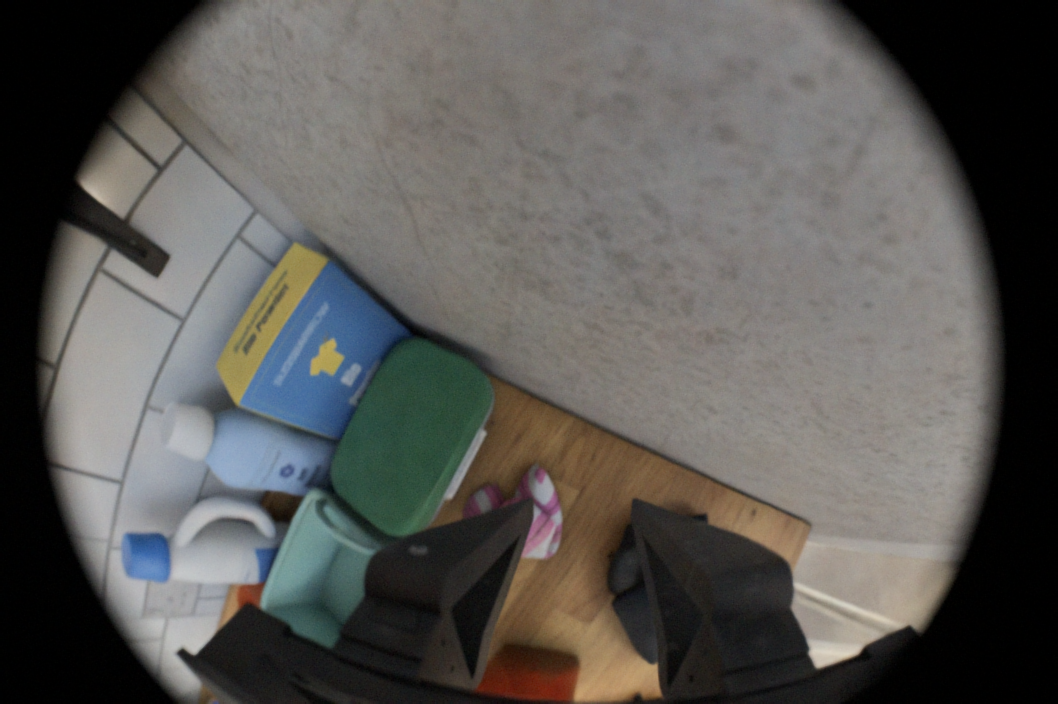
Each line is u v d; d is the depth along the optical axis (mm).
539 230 111
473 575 76
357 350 339
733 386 133
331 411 340
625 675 264
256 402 254
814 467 153
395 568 65
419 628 56
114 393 183
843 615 449
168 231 194
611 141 64
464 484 387
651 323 128
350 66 69
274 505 402
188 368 257
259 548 303
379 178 126
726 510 307
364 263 265
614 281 116
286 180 173
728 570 56
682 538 79
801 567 861
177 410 208
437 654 55
